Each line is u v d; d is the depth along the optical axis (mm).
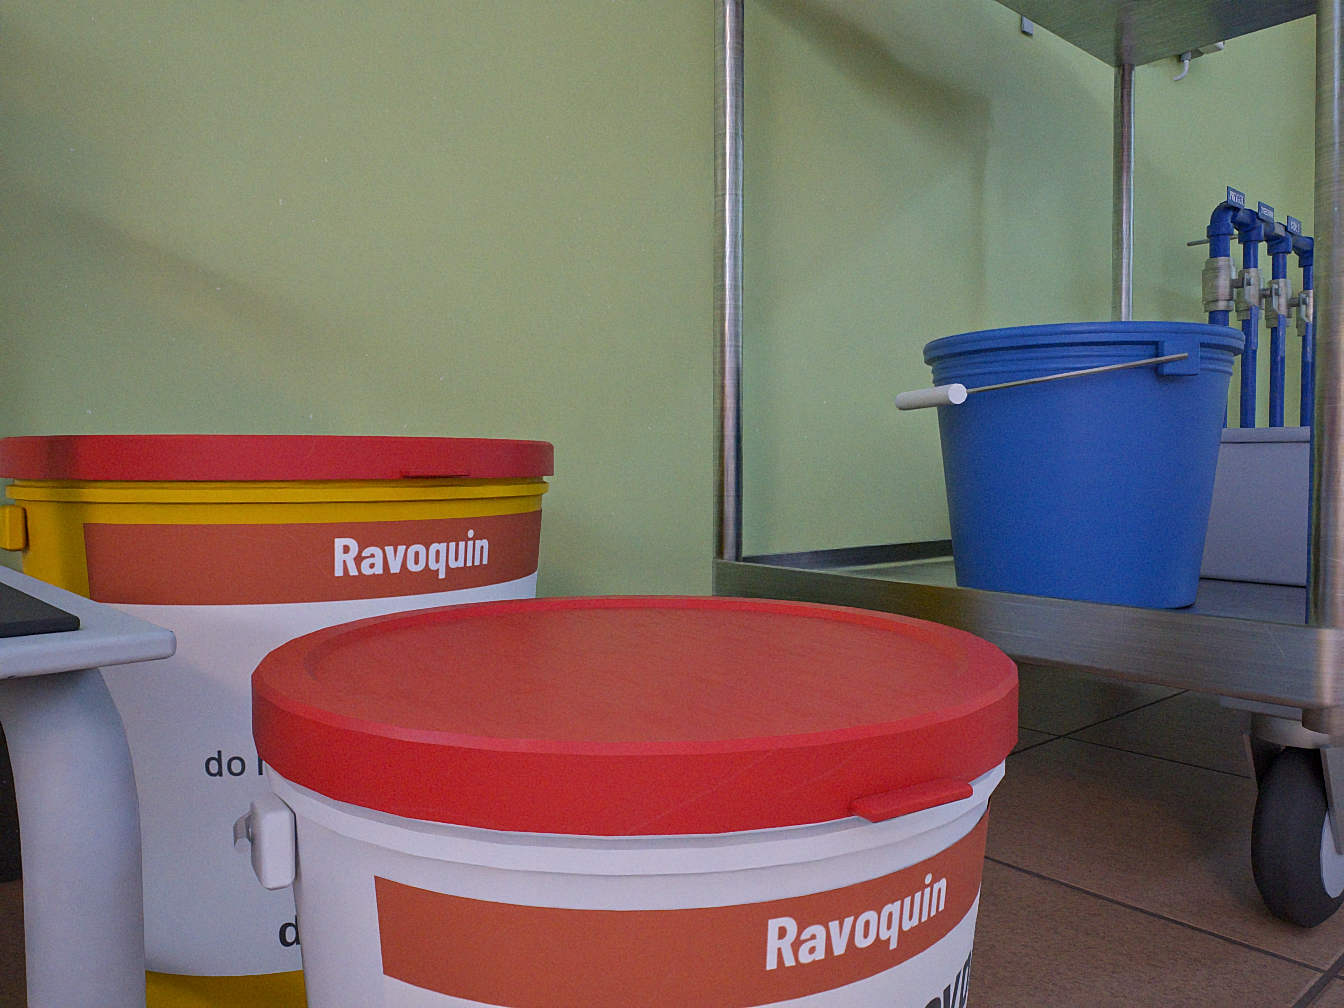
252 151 663
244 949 415
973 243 1222
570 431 839
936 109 1165
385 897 214
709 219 935
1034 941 511
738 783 193
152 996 422
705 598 397
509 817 193
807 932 207
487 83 777
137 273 620
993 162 1246
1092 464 641
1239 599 717
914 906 223
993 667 263
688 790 192
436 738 198
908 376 1143
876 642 316
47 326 589
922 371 1160
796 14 1004
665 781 191
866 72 1079
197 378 645
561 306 829
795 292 1015
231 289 657
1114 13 1074
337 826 216
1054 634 567
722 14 773
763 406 989
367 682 257
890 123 1109
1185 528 656
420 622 350
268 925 416
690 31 913
